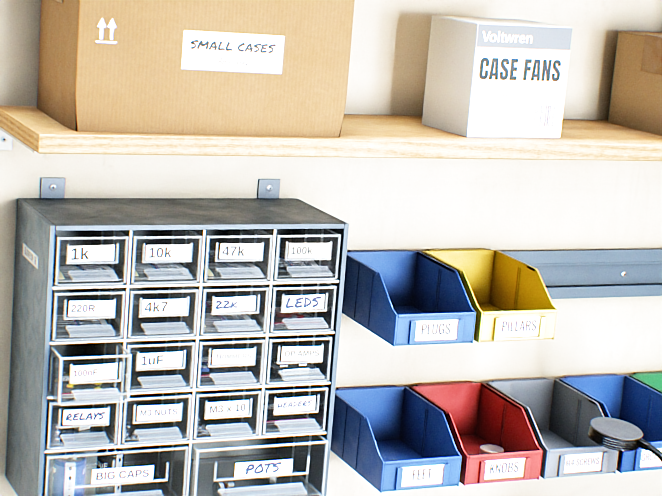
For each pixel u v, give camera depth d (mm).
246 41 1645
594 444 2038
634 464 2005
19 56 1754
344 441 1955
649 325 2186
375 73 1934
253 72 1656
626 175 2117
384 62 1936
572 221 2098
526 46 1810
